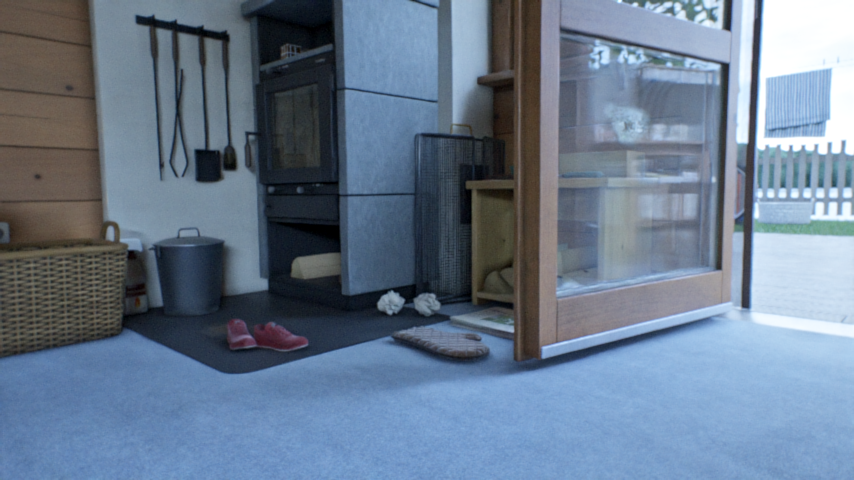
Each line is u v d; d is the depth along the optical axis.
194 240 1.889
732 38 1.655
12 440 0.971
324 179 1.903
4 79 1.755
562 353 1.318
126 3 1.932
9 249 1.706
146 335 1.643
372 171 1.921
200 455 0.900
